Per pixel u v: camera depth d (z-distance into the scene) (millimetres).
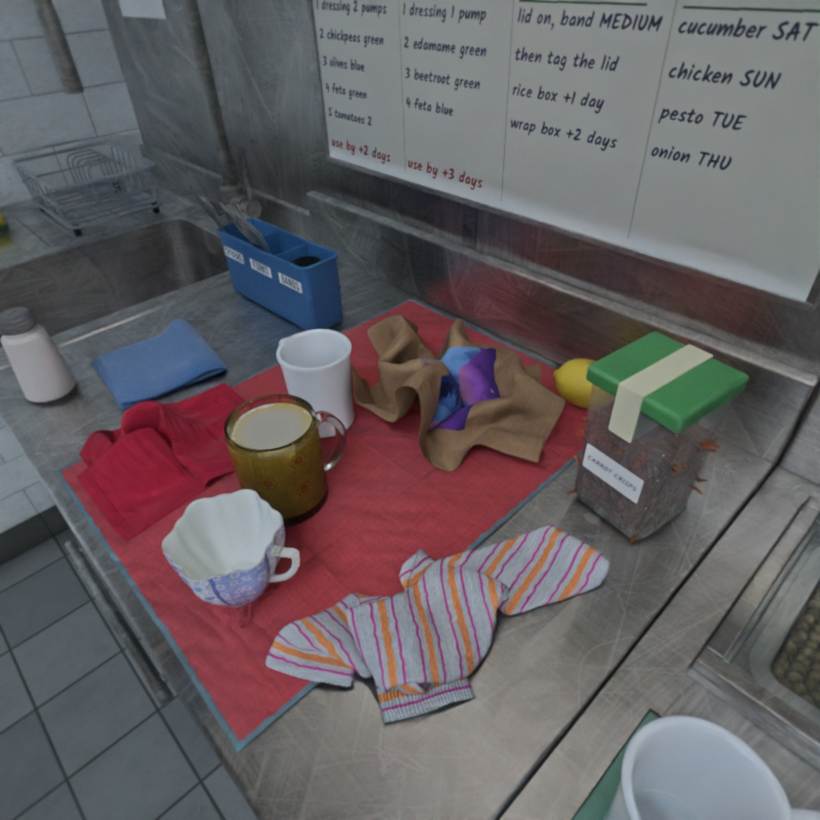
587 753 384
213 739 398
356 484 579
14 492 1578
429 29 653
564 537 497
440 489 569
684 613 460
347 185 906
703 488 561
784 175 470
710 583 480
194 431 627
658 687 415
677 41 482
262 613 469
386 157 798
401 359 665
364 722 403
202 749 1246
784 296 509
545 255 692
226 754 390
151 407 610
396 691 416
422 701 410
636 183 561
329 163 913
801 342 529
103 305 1157
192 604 479
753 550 504
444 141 711
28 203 1274
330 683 420
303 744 394
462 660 423
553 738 392
